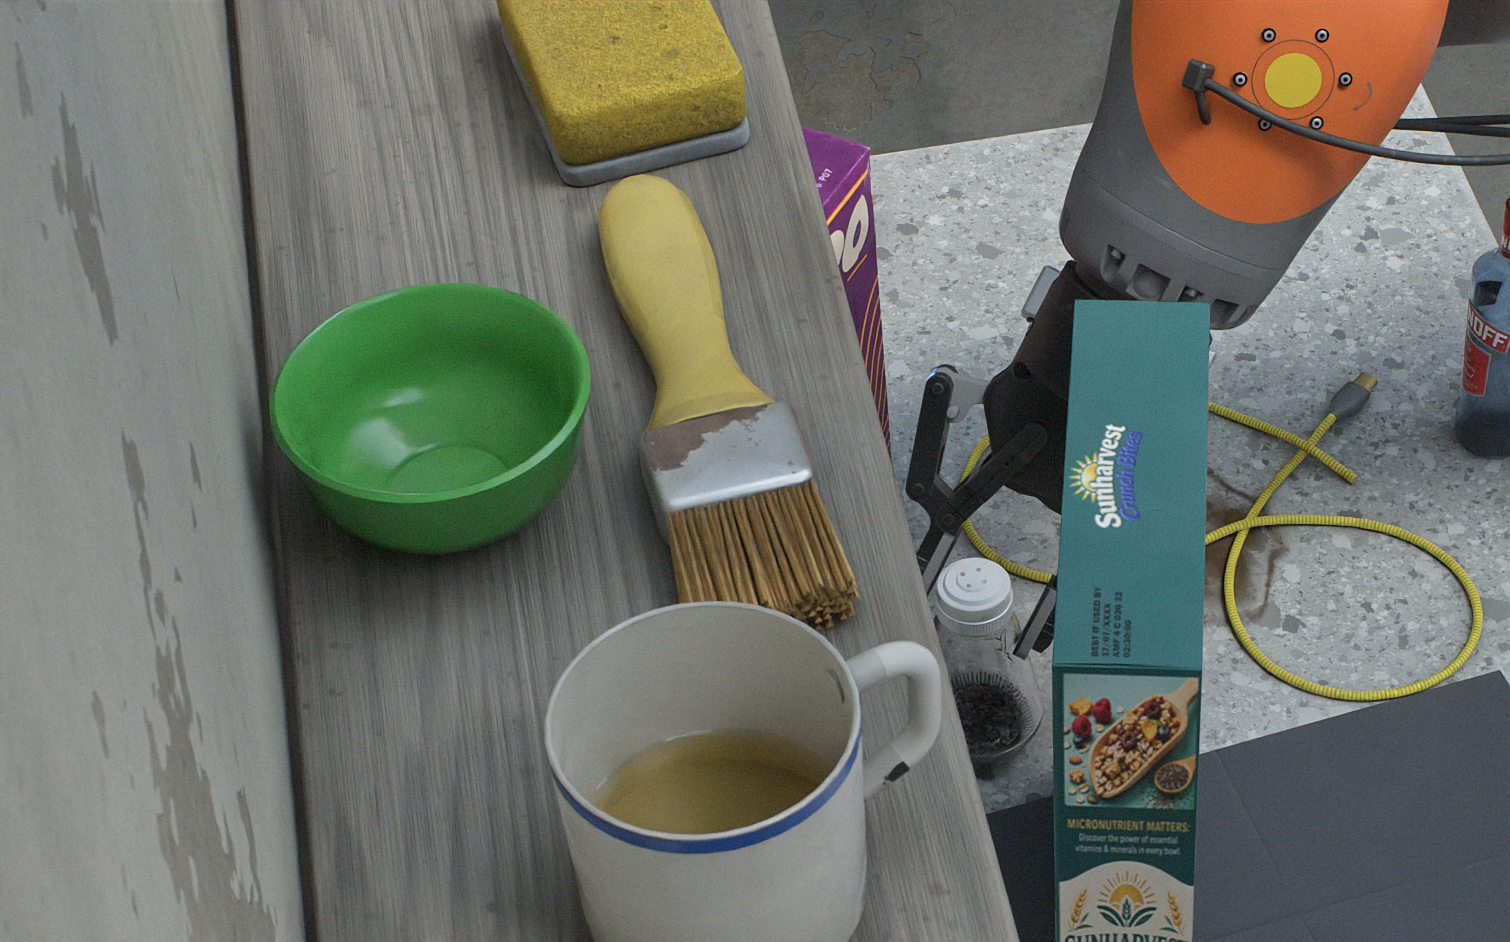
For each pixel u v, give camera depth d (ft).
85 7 2.655
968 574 4.926
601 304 3.713
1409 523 5.470
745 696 3.126
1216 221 4.576
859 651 3.352
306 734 3.292
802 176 3.856
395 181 3.865
